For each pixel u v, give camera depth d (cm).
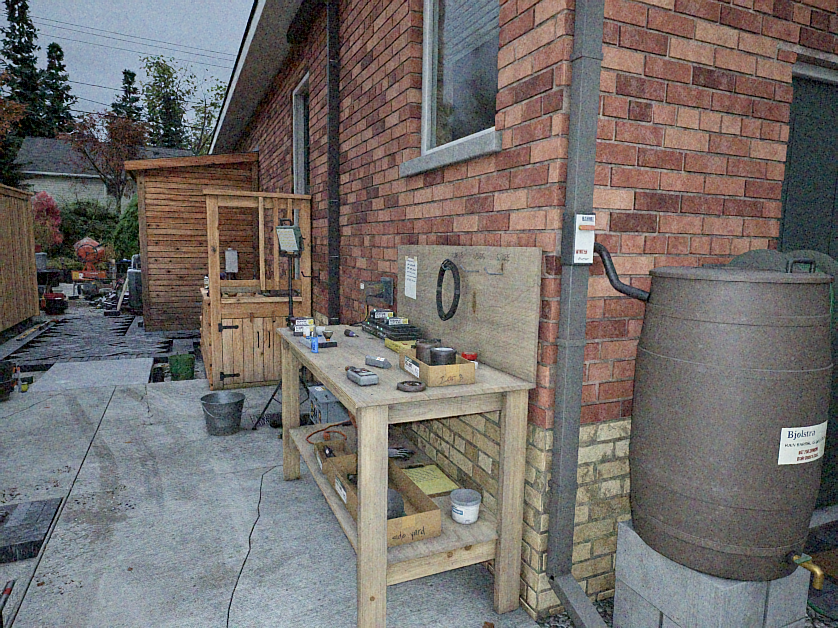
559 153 172.6
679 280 154.1
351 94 371.9
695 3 187.2
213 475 305.9
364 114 347.1
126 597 200.5
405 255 283.7
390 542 182.9
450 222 242.2
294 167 574.9
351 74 370.2
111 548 232.0
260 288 478.3
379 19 316.1
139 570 216.9
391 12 298.4
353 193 375.0
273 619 190.5
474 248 216.8
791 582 161.5
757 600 155.0
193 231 790.4
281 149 627.8
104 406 428.3
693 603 157.0
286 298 492.8
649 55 182.8
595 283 184.7
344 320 407.8
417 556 179.9
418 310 270.6
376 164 329.8
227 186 801.5
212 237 462.8
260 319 487.7
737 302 143.4
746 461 144.5
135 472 307.9
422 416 176.2
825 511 272.9
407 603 200.3
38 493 280.8
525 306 185.9
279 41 536.6
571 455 182.2
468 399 182.6
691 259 202.1
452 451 248.9
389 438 285.5
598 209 182.2
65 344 673.4
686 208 197.7
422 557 183.0
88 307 1041.1
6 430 371.2
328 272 415.3
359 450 166.3
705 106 195.3
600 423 194.3
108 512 262.4
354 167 370.8
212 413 363.0
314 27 460.8
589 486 195.6
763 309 141.4
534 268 180.4
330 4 388.8
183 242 786.7
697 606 155.8
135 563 221.6
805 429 143.5
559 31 169.5
